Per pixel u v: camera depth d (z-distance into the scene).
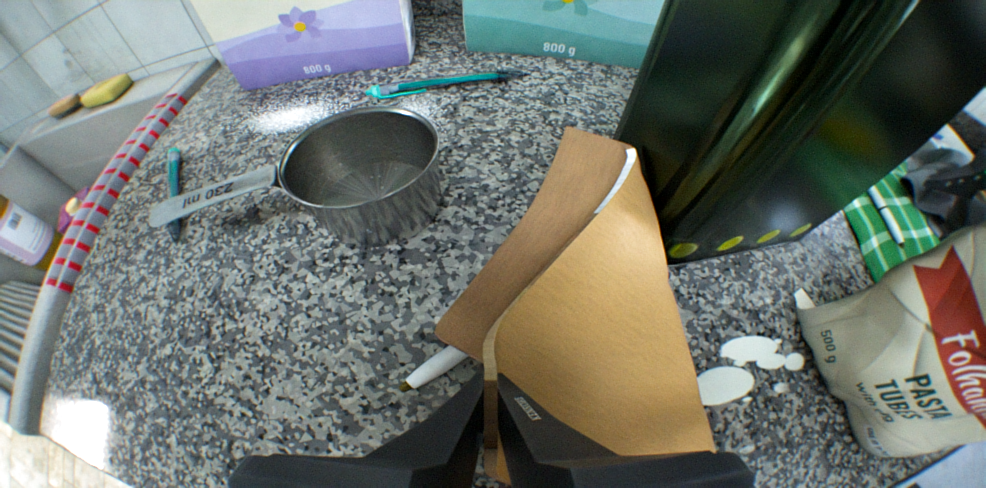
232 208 0.210
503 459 0.121
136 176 0.232
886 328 0.103
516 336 0.136
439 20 0.341
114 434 0.131
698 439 0.136
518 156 0.227
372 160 0.219
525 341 0.137
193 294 0.179
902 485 0.157
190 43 0.348
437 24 0.334
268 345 0.167
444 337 0.149
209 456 0.134
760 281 0.184
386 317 0.175
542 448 0.066
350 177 0.217
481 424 0.100
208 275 0.186
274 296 0.180
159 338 0.165
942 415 0.071
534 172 0.221
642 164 0.162
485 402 0.109
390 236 0.184
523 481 0.072
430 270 0.188
